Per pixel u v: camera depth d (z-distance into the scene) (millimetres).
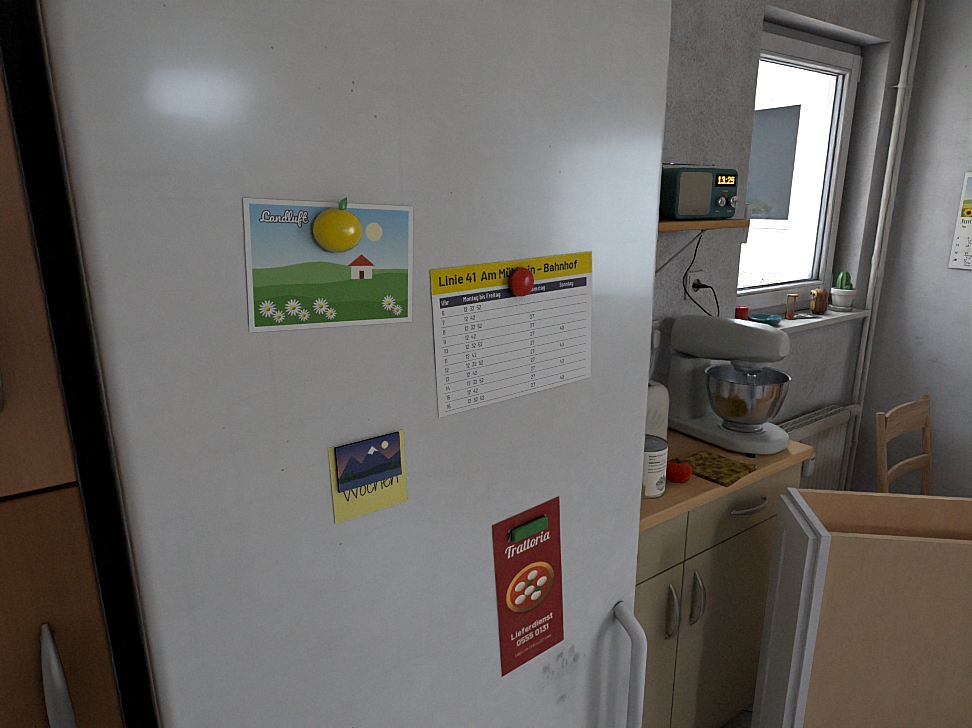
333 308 545
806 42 2121
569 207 676
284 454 547
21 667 548
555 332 701
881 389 2618
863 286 2546
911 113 2382
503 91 599
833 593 1341
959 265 2323
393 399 599
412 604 664
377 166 542
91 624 574
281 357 528
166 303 469
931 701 1373
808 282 2462
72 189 434
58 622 558
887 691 1382
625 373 785
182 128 452
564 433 744
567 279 695
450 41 557
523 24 597
